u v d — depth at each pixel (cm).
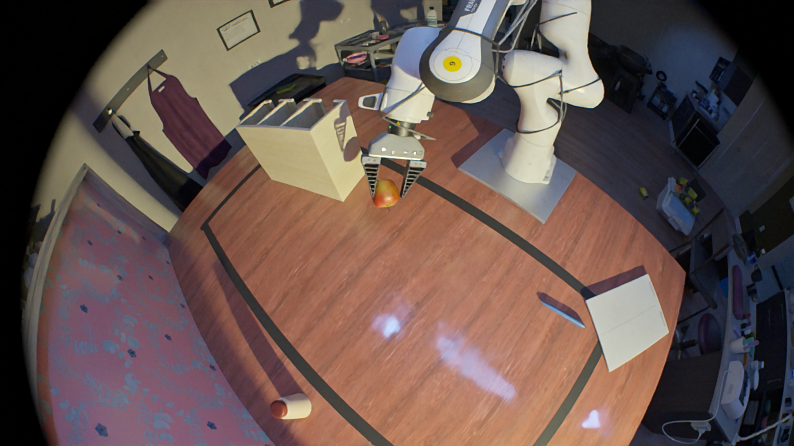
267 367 56.5
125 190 60.6
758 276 56.7
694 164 176.2
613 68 215.7
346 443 51.0
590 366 53.6
